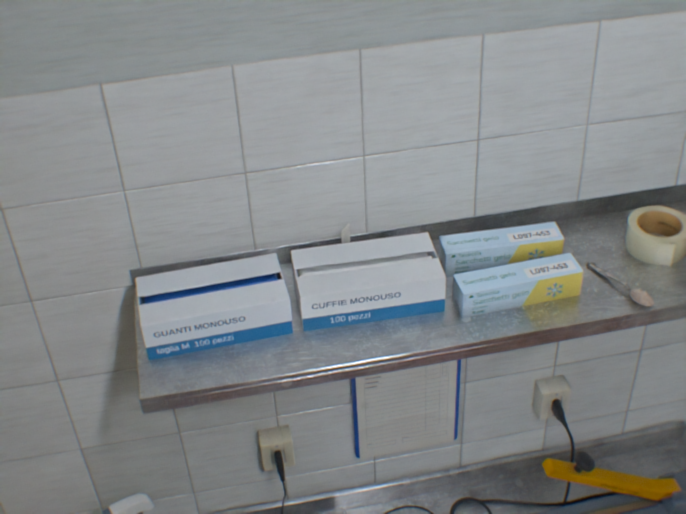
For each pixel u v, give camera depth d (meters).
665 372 2.120
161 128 1.488
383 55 1.490
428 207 1.693
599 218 1.771
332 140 1.566
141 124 1.476
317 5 1.415
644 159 1.727
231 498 2.075
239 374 1.484
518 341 1.542
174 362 1.510
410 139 1.597
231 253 1.665
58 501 1.970
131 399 1.831
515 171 1.684
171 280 1.555
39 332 1.685
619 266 1.658
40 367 1.735
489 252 1.634
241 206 1.609
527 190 1.715
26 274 1.603
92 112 1.446
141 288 1.542
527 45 1.532
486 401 2.049
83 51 1.382
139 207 1.568
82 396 1.801
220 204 1.598
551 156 1.680
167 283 1.549
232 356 1.517
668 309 1.572
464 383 2.002
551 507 2.119
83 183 1.518
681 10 1.548
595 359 2.041
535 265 1.587
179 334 1.498
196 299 1.515
